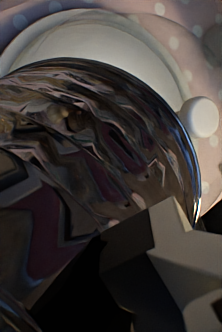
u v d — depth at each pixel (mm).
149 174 122
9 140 89
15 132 94
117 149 116
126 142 121
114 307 75
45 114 110
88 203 88
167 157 147
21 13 475
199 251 58
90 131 114
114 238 76
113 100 144
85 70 167
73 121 114
